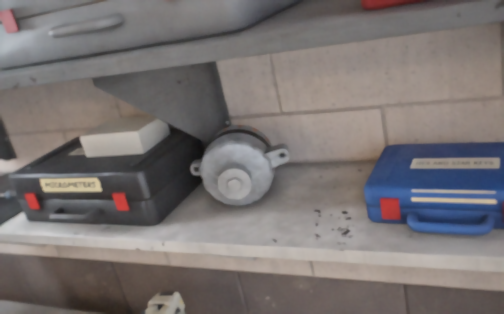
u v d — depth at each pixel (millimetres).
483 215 649
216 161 829
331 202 816
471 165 705
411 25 467
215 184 844
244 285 1208
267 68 938
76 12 668
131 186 845
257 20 636
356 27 488
